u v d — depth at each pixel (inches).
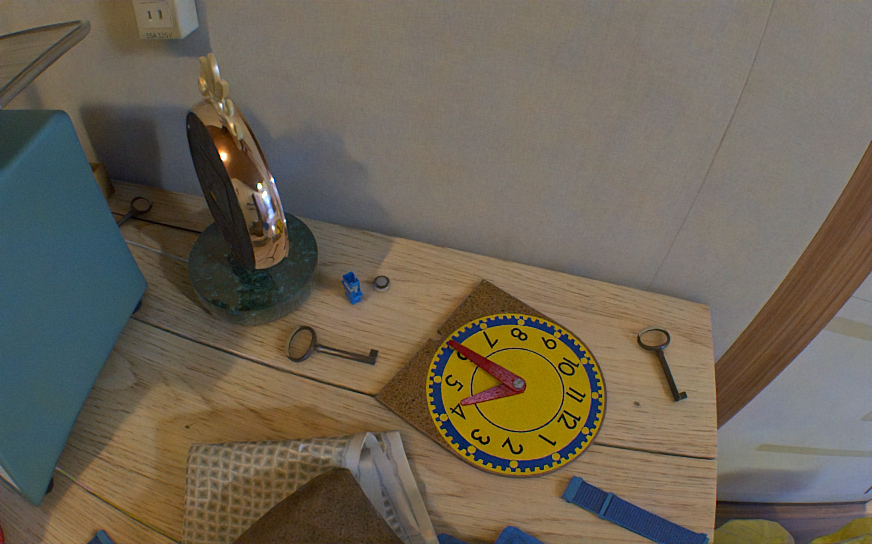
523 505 13.16
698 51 11.65
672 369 16.14
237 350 16.12
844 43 9.44
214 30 14.95
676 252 17.19
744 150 13.34
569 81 13.65
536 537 12.51
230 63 15.89
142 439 13.66
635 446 14.32
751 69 11.39
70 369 12.78
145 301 17.15
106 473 12.69
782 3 9.58
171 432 13.96
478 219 18.64
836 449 27.89
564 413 14.93
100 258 13.85
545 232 18.25
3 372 9.75
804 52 10.28
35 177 10.33
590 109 14.13
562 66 13.36
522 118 15.03
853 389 22.18
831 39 9.58
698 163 14.27
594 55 12.81
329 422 14.69
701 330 17.22
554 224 17.86
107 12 14.90
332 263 18.73
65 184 11.62
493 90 14.57
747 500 38.00
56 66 17.43
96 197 13.15
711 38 11.22
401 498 12.72
